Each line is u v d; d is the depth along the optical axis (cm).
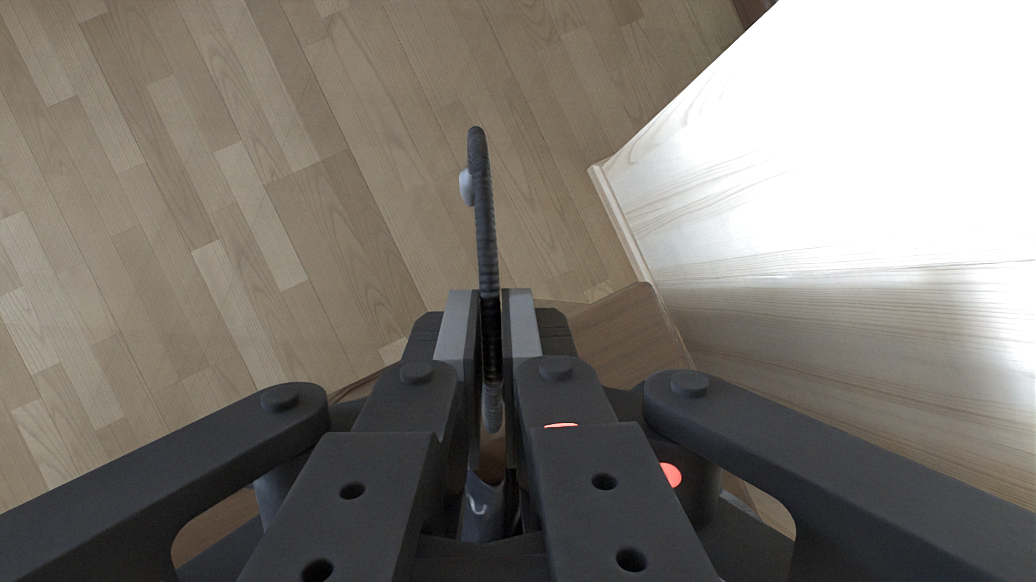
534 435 5.7
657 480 5.0
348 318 120.5
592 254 124.8
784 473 5.9
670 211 95.2
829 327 66.5
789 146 58.7
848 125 49.8
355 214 120.8
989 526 5.0
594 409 7.1
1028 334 42.4
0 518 5.5
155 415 117.1
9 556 5.0
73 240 116.2
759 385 92.8
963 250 44.5
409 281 121.6
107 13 117.2
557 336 10.4
